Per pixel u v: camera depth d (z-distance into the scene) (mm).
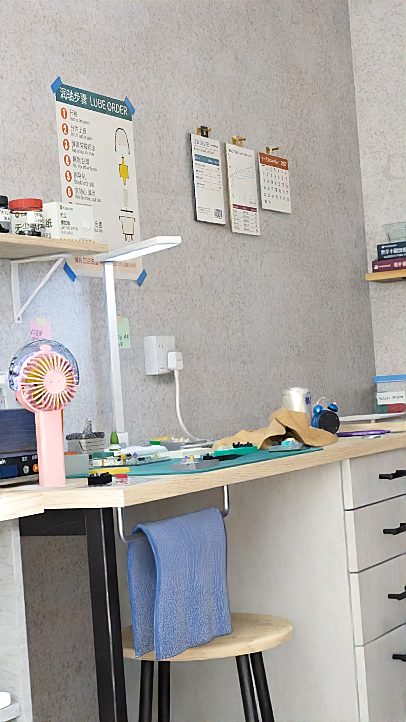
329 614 2587
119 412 2747
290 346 3693
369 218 4245
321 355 3876
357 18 4252
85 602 2730
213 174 3325
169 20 3220
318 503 2593
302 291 3791
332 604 2583
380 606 2656
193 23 3328
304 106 3898
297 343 3735
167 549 1937
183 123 3245
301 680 2617
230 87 3483
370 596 2614
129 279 2970
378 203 4230
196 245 3258
